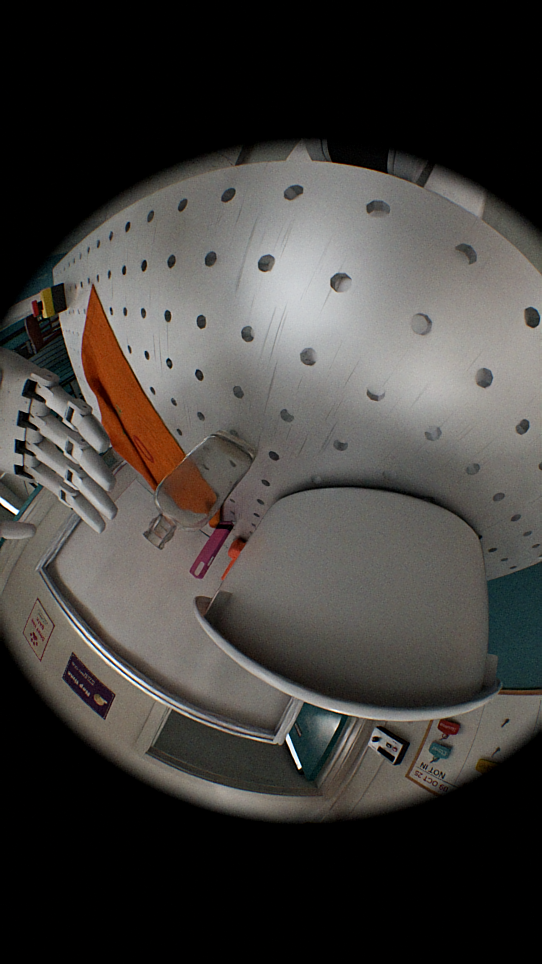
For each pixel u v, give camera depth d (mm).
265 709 344
